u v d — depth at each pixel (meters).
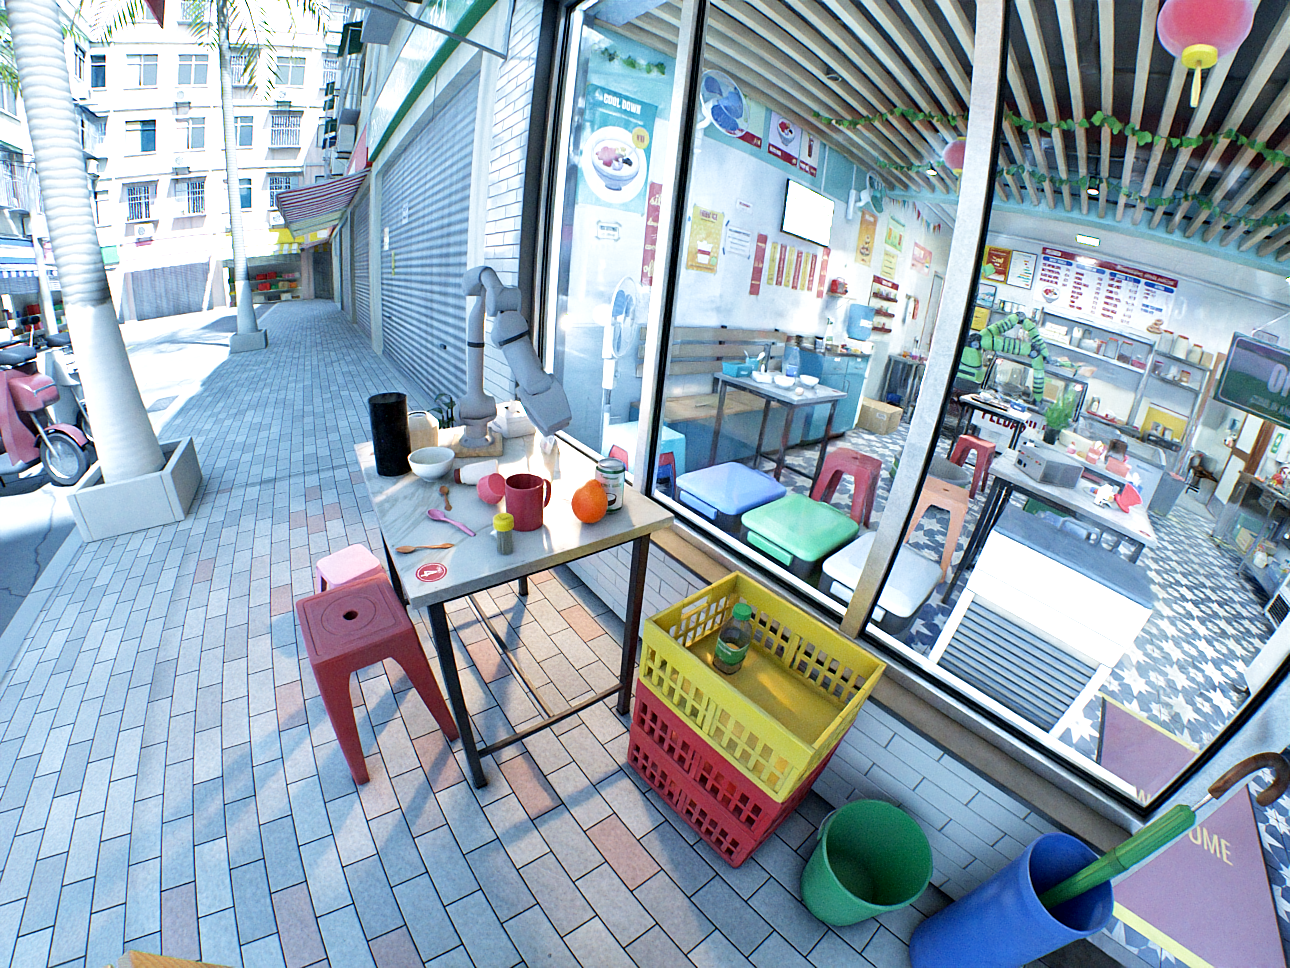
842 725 0.788
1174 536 3.049
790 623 1.047
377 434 1.017
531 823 0.992
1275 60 0.485
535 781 1.108
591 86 1.932
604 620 1.763
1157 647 1.625
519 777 1.111
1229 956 0.404
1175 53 0.578
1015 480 1.625
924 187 3.514
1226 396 0.417
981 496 3.380
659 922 0.791
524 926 0.747
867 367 4.432
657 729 1.030
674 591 1.472
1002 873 0.570
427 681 1.071
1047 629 0.812
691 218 2.701
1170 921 0.544
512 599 1.807
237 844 0.712
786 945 0.737
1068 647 0.780
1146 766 1.018
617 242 2.456
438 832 0.918
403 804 0.963
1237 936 0.433
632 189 2.361
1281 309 2.535
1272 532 2.487
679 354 3.030
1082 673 0.750
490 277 0.980
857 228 3.923
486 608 1.735
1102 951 0.551
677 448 2.094
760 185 2.941
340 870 0.756
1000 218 4.657
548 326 2.128
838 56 1.770
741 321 3.375
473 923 0.731
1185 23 0.488
